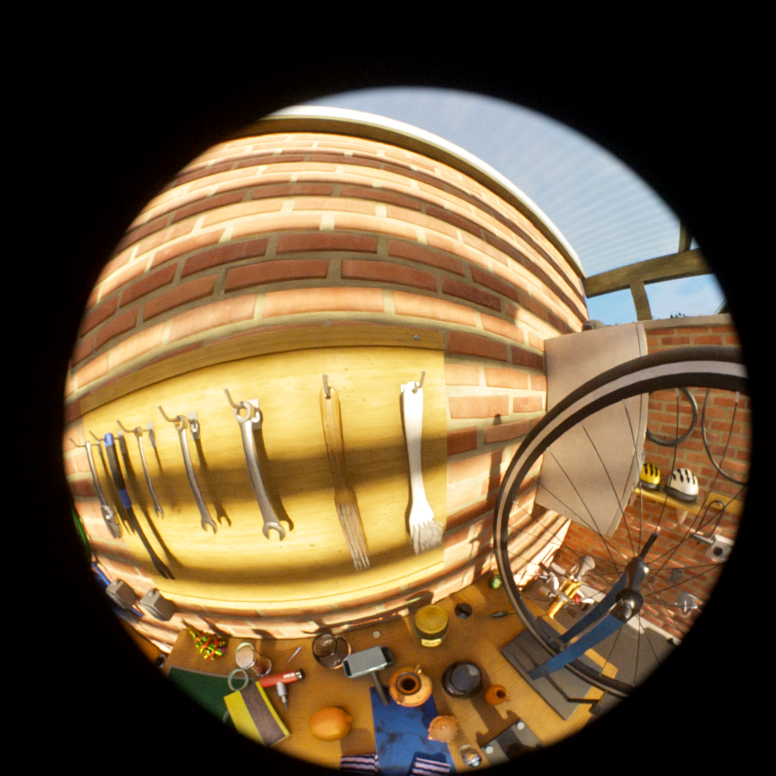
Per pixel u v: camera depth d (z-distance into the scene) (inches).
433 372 10.30
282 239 5.60
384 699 4.37
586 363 12.00
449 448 12.59
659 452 15.07
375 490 9.99
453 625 12.49
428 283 10.02
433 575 14.68
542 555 31.10
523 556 24.49
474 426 13.46
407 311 9.86
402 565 11.80
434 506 11.90
